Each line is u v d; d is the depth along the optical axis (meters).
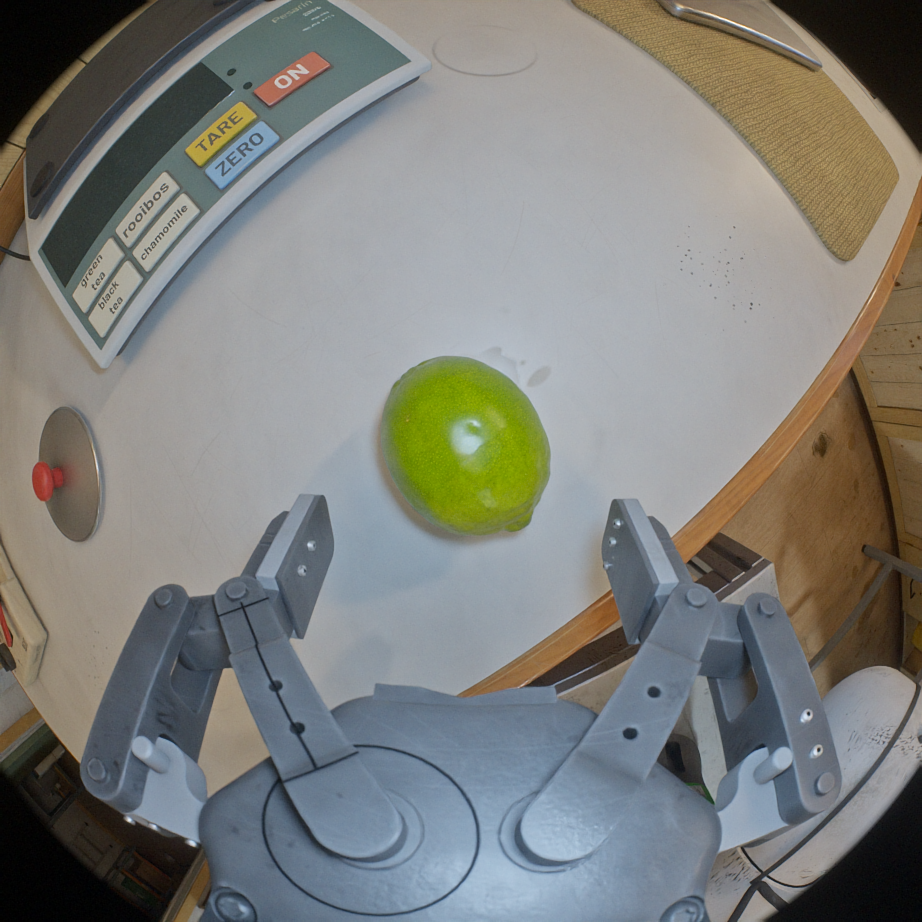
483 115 0.169
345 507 0.196
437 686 0.207
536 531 0.195
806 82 0.134
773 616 0.071
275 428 0.193
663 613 0.077
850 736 0.104
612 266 0.178
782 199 0.165
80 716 0.241
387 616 0.203
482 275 0.181
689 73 0.150
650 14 0.140
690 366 0.183
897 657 1.168
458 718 0.061
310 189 0.177
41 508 0.207
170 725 0.058
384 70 0.136
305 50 0.120
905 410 0.726
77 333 0.150
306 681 0.059
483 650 0.204
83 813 1.658
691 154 0.166
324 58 0.126
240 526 0.200
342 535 0.198
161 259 0.151
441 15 0.155
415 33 0.159
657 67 0.156
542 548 0.196
